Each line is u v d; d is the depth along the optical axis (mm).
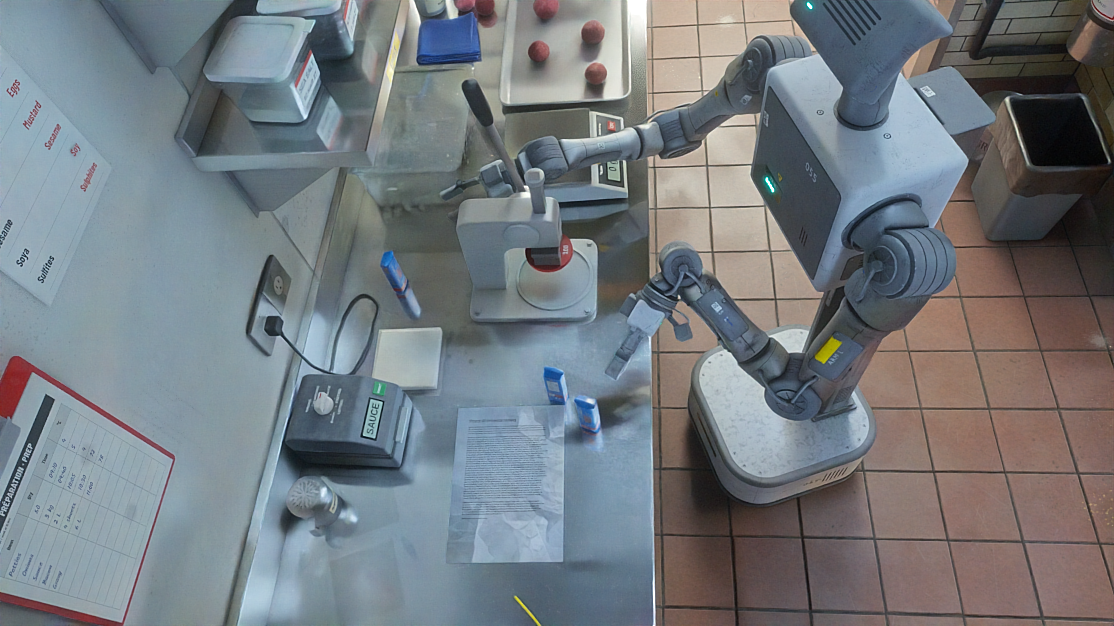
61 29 905
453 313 1612
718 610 2105
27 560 813
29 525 816
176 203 1124
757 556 2166
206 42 1206
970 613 2039
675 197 2842
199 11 986
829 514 2205
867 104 1099
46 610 840
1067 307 2461
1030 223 2511
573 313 1565
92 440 910
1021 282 2523
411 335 1570
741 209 2783
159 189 1085
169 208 1107
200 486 1177
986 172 2588
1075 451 2228
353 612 1322
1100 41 2313
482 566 1341
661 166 2923
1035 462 2223
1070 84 2768
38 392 830
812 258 1268
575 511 1374
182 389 1134
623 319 1565
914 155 1101
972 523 2155
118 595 952
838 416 2079
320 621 1320
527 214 1410
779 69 1214
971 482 2212
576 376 1510
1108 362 2354
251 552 1291
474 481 1420
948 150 1100
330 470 1460
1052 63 2710
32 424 821
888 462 2265
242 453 1300
